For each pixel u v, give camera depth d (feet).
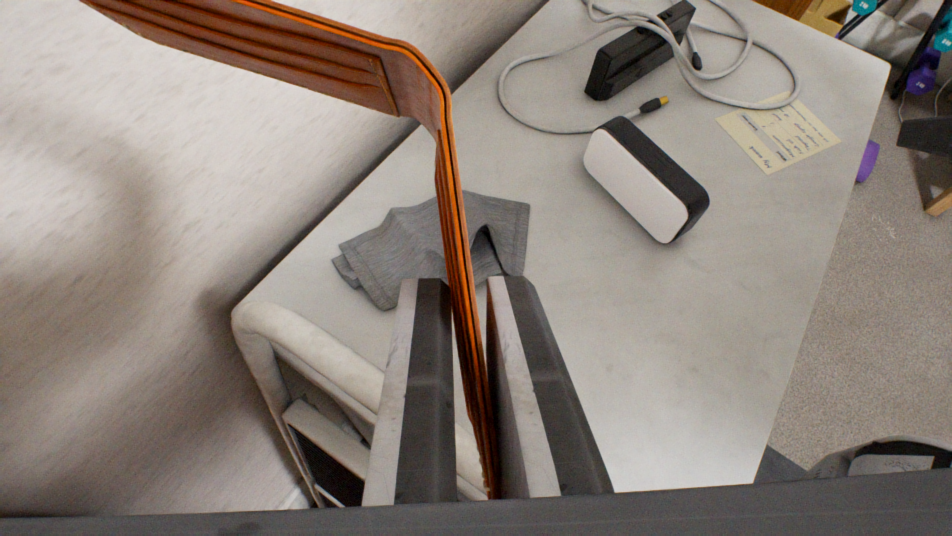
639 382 1.404
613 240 1.626
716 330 1.500
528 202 1.671
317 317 1.419
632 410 1.364
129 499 1.589
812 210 1.756
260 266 1.547
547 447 0.179
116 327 1.173
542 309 0.289
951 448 1.673
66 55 0.784
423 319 0.267
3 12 0.684
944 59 5.953
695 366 1.440
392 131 1.804
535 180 1.718
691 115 1.935
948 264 4.817
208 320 1.464
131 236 1.077
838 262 4.718
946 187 5.319
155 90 0.948
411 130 1.922
